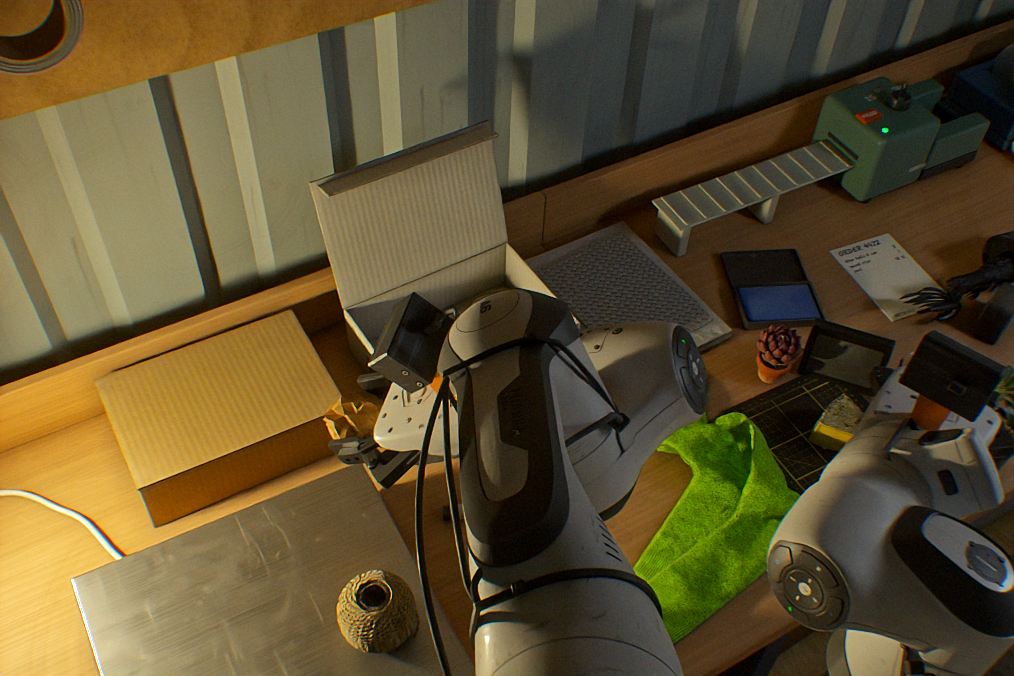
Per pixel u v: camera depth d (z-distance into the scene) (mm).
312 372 1222
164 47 1063
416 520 577
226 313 1263
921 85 1645
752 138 1587
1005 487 1253
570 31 1357
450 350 709
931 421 870
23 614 1095
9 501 1183
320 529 1112
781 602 782
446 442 633
